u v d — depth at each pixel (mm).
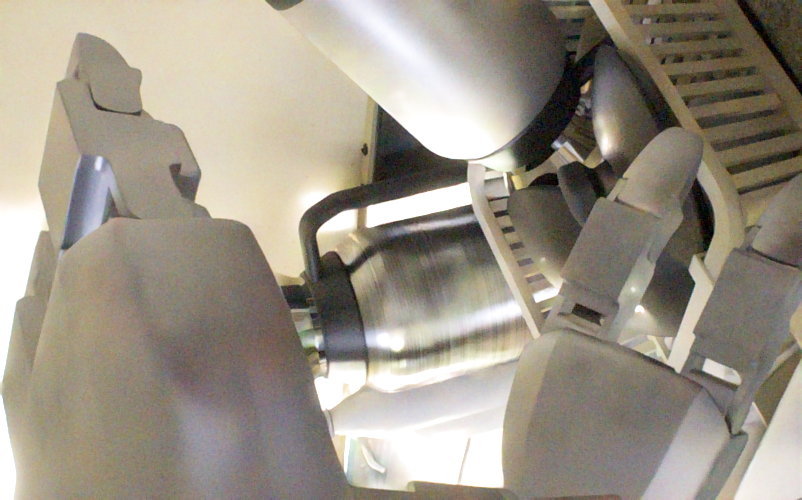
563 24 985
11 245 1104
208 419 223
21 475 273
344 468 1629
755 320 487
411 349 1105
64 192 284
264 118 1080
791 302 492
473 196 1106
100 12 933
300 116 1092
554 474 504
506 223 1092
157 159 282
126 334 233
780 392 772
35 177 1047
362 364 1114
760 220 510
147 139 288
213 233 257
